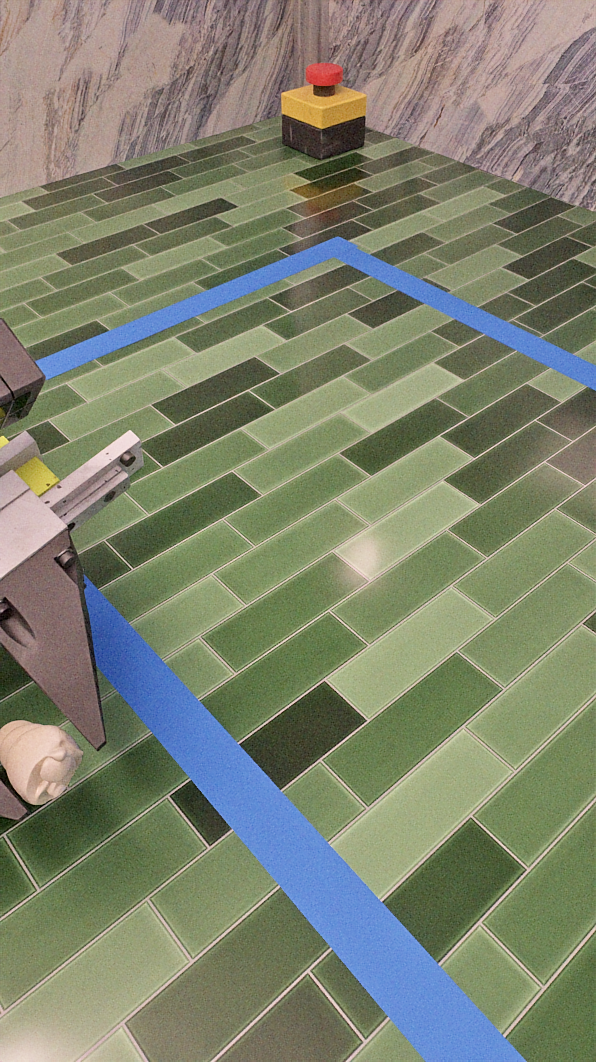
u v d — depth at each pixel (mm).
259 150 910
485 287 685
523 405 565
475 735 379
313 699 394
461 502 494
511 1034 292
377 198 815
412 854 339
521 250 733
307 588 445
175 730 382
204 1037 292
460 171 865
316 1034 293
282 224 773
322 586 446
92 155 861
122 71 833
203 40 874
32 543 279
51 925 320
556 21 732
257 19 902
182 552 465
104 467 307
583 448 531
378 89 923
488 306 662
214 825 349
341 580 449
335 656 412
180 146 919
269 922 320
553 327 638
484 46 798
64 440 538
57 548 282
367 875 333
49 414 559
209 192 827
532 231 761
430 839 344
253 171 866
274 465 519
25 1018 297
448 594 441
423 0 825
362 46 912
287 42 944
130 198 817
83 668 279
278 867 335
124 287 686
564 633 422
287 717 387
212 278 697
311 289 683
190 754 373
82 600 290
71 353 613
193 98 903
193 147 917
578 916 321
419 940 315
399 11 853
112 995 302
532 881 331
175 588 445
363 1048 289
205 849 341
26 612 275
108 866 336
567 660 410
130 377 591
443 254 728
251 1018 296
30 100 789
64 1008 299
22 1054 288
